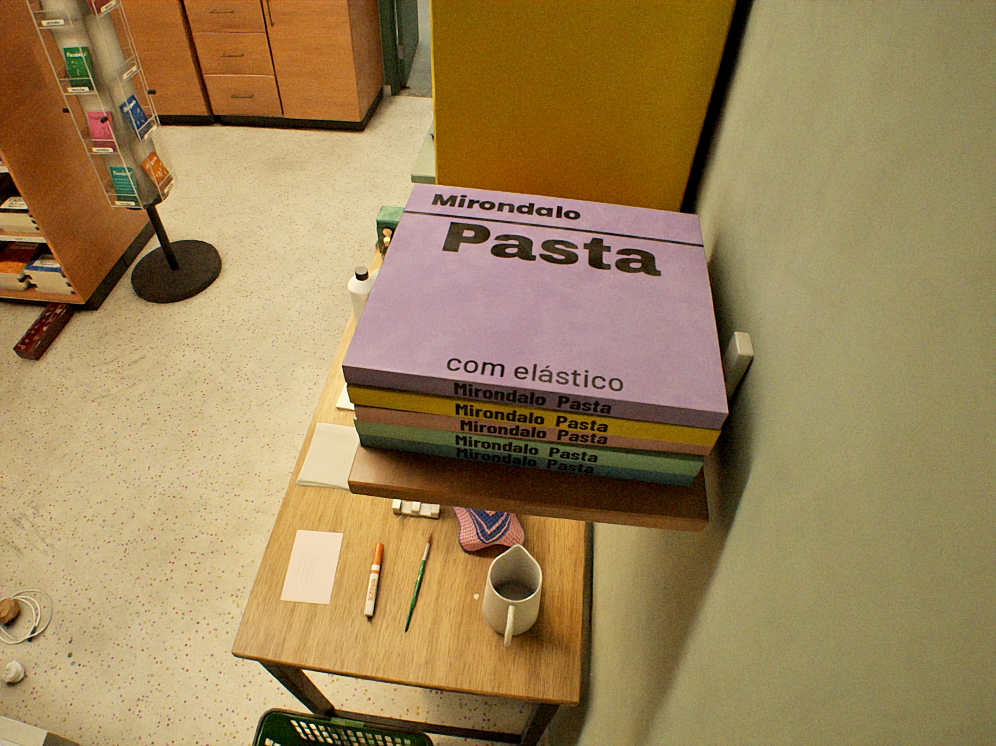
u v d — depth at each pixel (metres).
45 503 1.962
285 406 2.283
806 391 0.355
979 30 0.208
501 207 0.556
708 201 0.615
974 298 0.212
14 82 1.895
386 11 3.546
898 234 0.269
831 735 0.270
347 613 1.055
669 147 0.625
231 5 3.047
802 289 0.374
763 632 0.370
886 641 0.242
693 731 0.469
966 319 0.216
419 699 1.644
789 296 0.393
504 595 1.085
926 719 0.205
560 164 0.655
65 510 1.951
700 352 0.448
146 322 2.541
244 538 1.932
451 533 1.164
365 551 1.132
